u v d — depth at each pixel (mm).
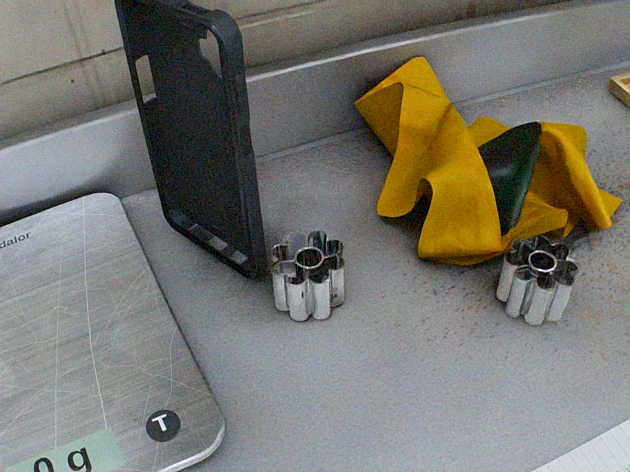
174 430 331
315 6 468
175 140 406
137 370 359
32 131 426
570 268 388
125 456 324
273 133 498
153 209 473
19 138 422
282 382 374
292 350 389
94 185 463
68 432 333
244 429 354
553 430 347
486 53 527
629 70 592
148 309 388
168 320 382
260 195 479
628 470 326
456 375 374
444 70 522
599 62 588
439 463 337
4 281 406
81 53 420
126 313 387
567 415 353
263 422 357
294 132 505
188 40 336
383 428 352
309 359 384
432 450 343
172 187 443
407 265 431
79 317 385
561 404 357
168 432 331
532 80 569
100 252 421
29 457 323
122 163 461
